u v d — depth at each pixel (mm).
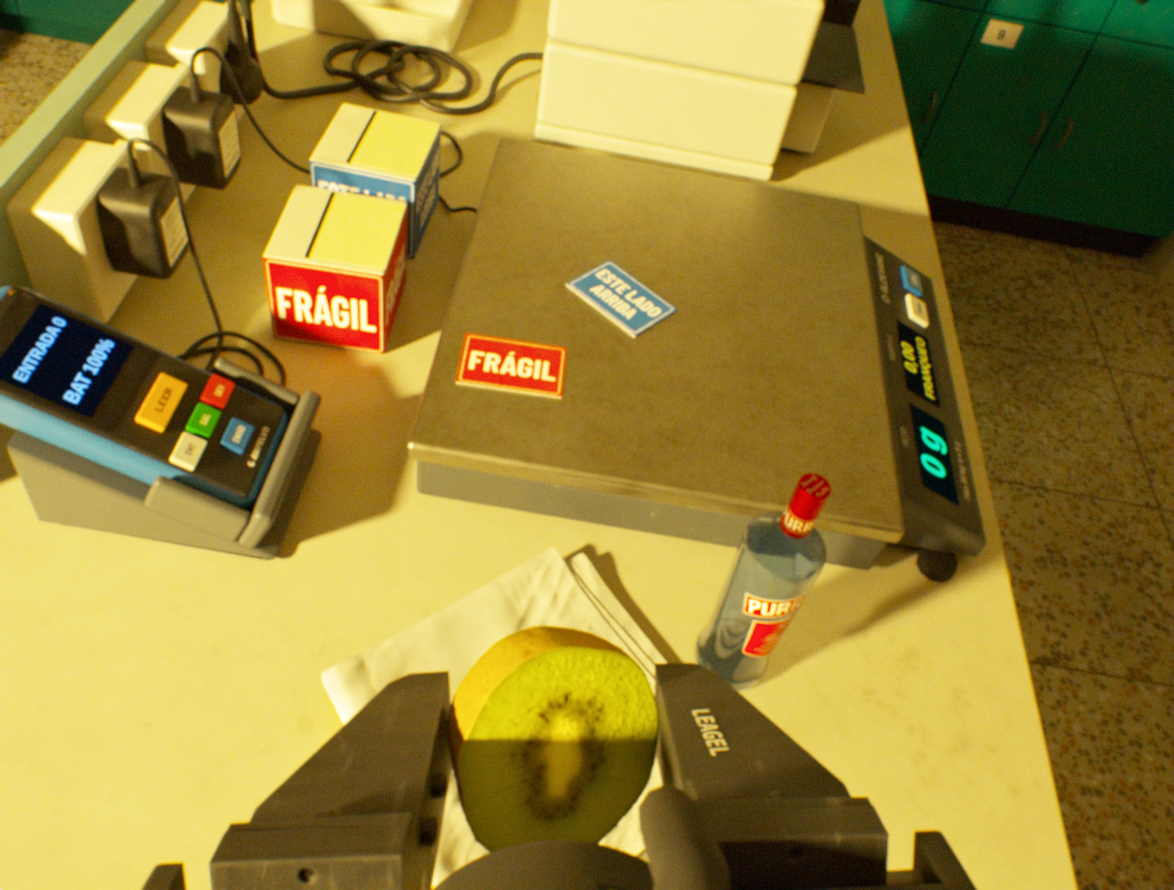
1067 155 2299
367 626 537
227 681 506
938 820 511
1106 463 2023
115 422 516
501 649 242
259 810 204
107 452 512
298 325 658
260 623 530
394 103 879
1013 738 548
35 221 585
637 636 550
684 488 557
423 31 928
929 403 667
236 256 718
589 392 596
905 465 607
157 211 601
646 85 815
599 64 806
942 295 807
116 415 518
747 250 712
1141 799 1537
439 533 584
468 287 643
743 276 692
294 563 557
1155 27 2071
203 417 542
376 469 608
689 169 877
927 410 660
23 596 521
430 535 582
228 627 525
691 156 859
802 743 528
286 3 921
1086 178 2336
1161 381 2225
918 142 2314
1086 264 2491
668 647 555
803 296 686
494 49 967
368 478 603
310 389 644
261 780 476
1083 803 1518
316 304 643
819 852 181
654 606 572
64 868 439
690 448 577
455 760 233
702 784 209
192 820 459
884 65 1063
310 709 502
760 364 634
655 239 705
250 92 763
